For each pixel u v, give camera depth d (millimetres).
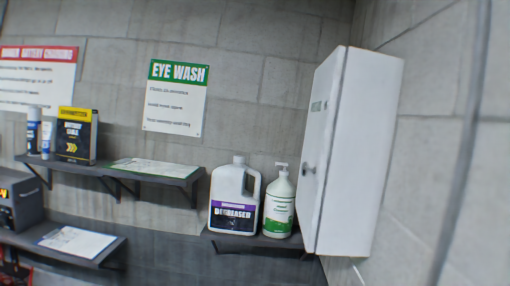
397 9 666
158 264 1144
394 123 609
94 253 885
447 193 401
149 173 856
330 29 1138
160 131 1064
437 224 414
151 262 1137
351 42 1112
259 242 1014
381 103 596
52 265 1032
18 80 873
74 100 964
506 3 303
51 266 1029
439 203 417
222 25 1054
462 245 349
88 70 959
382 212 620
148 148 1067
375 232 642
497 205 300
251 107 1128
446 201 401
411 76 562
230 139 1131
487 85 338
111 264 1098
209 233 984
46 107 931
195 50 1047
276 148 1173
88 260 837
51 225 963
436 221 418
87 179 1025
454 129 404
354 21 1123
